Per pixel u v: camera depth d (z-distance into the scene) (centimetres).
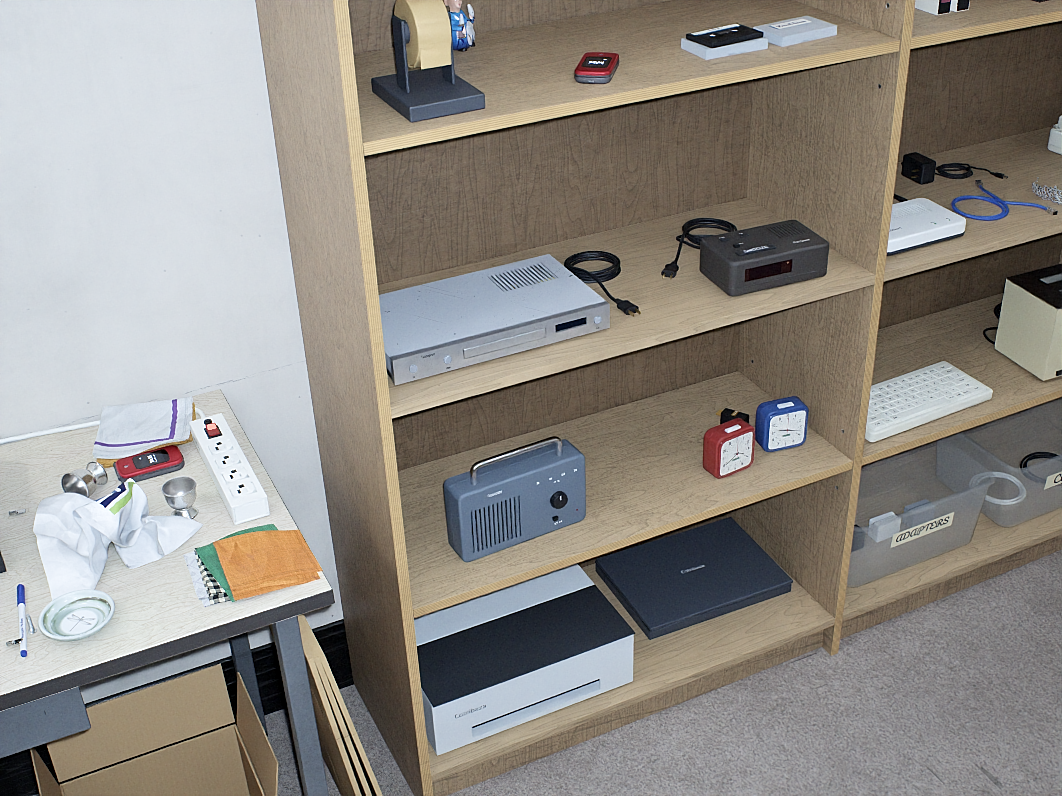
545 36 204.2
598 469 239.0
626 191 235.0
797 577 268.0
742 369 266.4
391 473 192.4
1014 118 270.4
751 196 246.6
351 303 184.4
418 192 216.3
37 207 190.8
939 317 284.5
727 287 212.1
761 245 214.4
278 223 209.3
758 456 241.0
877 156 210.0
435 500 232.4
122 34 184.8
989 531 280.7
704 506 228.3
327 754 225.0
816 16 209.7
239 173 202.4
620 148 230.1
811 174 227.5
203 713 219.4
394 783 238.8
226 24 190.7
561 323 200.1
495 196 223.2
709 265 216.2
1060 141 260.5
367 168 210.1
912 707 250.8
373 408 188.6
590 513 227.6
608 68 183.4
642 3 218.4
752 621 258.8
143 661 163.7
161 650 164.1
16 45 179.0
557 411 251.9
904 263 221.9
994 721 246.9
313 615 250.5
